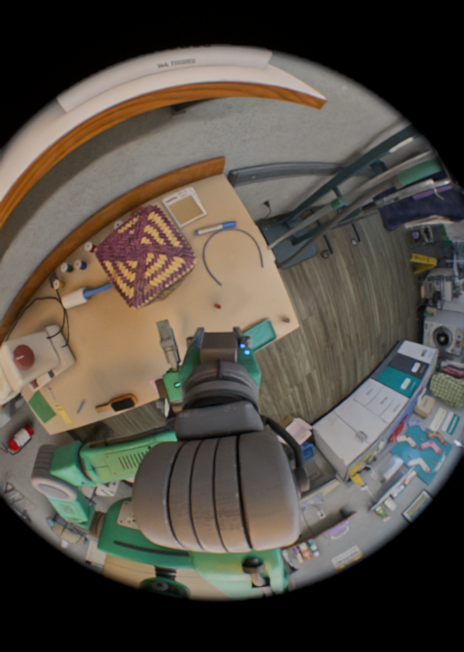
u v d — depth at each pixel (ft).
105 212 1.132
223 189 1.436
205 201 1.442
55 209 0.696
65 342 1.426
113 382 1.622
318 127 0.705
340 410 5.166
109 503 3.246
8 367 0.601
